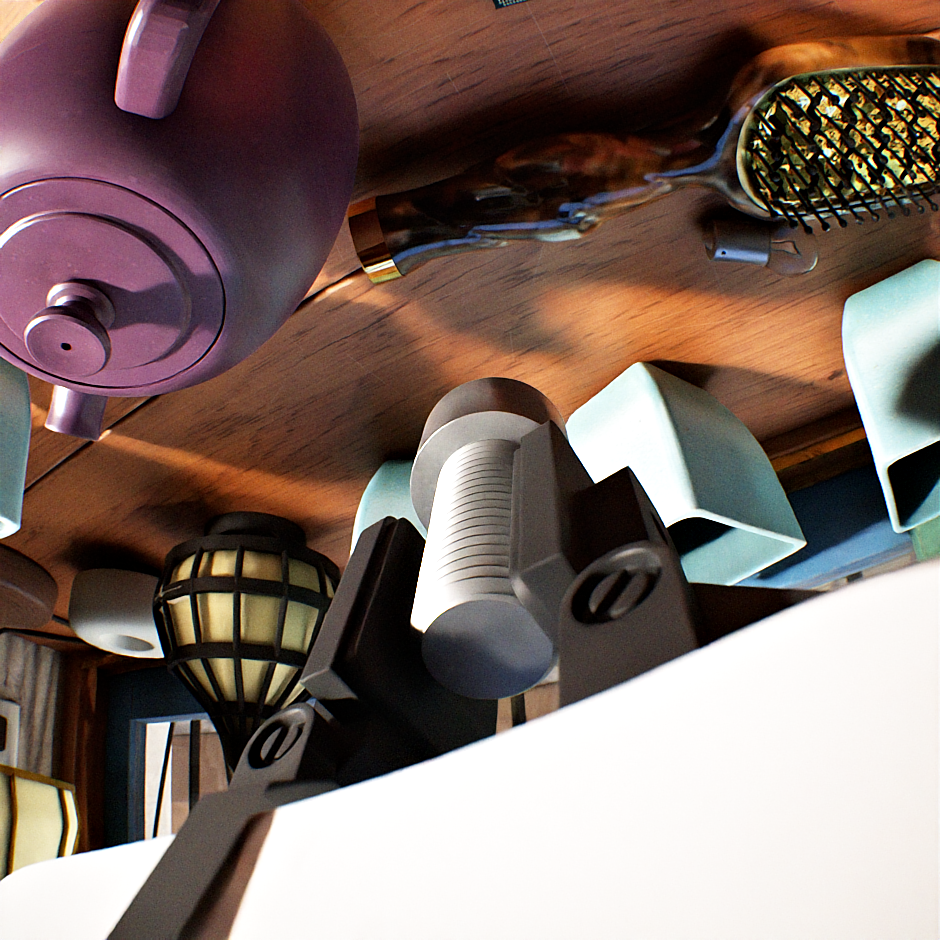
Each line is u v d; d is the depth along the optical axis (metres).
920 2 0.138
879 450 0.213
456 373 0.301
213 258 0.118
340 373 0.296
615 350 0.293
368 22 0.161
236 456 0.347
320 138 0.126
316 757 0.069
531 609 0.071
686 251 0.243
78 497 0.374
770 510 0.263
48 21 0.093
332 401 0.313
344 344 0.280
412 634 0.084
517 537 0.078
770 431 0.356
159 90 0.088
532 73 0.179
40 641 0.642
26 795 0.344
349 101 0.140
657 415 0.258
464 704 0.094
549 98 0.187
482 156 0.206
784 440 0.358
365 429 0.334
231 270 0.122
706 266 0.250
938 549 0.288
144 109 0.094
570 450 0.102
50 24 0.093
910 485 0.269
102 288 0.117
